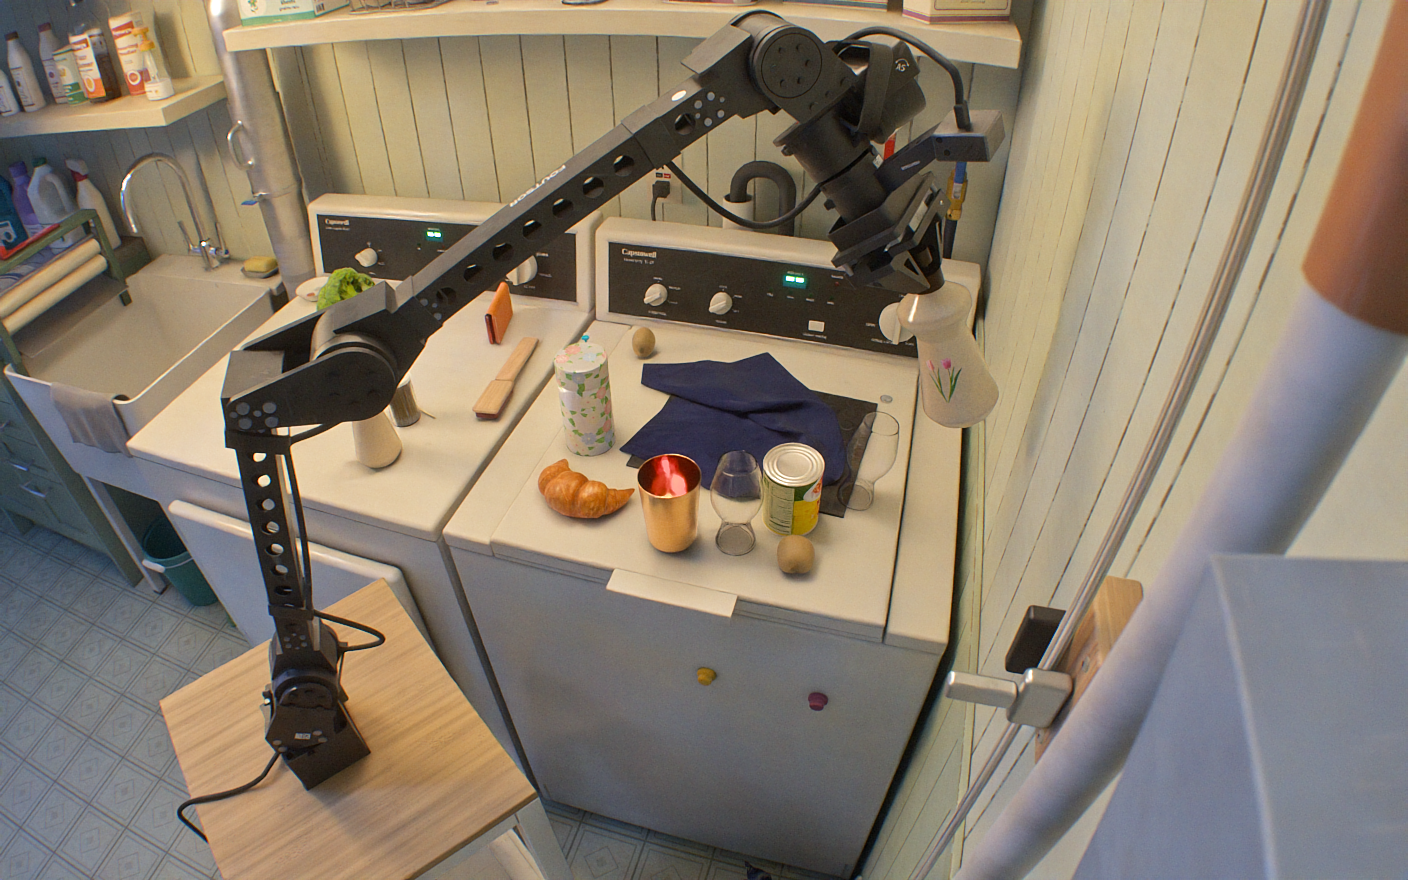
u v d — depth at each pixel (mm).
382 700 905
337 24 1133
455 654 1280
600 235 1389
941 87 1182
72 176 1760
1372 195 97
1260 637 97
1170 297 383
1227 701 96
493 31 1084
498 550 1037
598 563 993
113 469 1621
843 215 625
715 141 1355
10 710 1722
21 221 1929
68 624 1968
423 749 856
